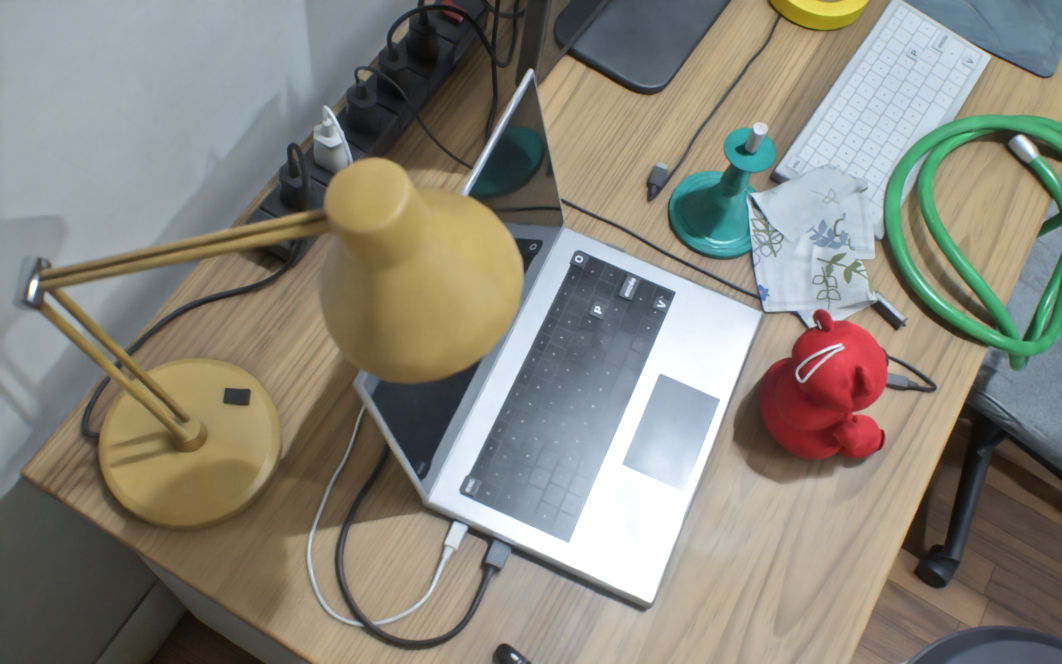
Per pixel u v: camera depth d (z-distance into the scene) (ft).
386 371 2.119
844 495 3.328
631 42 3.928
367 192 1.900
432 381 2.918
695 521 3.247
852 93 3.917
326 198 1.927
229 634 4.826
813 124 3.840
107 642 4.731
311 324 3.389
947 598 5.743
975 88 4.054
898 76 3.979
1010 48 4.136
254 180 3.656
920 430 3.445
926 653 4.199
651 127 3.832
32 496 3.414
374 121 3.505
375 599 3.059
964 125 3.844
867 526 3.294
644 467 3.248
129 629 4.804
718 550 3.217
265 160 3.651
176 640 5.272
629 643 3.078
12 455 3.171
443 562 3.087
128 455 3.085
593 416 3.300
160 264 2.140
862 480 3.355
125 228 3.076
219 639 5.293
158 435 3.111
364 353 2.108
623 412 3.315
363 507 3.165
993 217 3.817
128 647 4.855
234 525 3.106
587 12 3.355
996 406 4.579
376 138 3.535
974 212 3.818
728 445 3.359
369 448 3.241
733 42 4.030
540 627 3.072
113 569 4.348
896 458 3.397
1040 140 3.981
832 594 3.195
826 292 3.605
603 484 3.215
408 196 1.902
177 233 3.366
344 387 3.313
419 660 3.002
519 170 3.069
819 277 3.626
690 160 3.790
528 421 3.272
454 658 3.013
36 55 2.371
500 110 3.798
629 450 3.266
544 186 3.282
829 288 3.605
